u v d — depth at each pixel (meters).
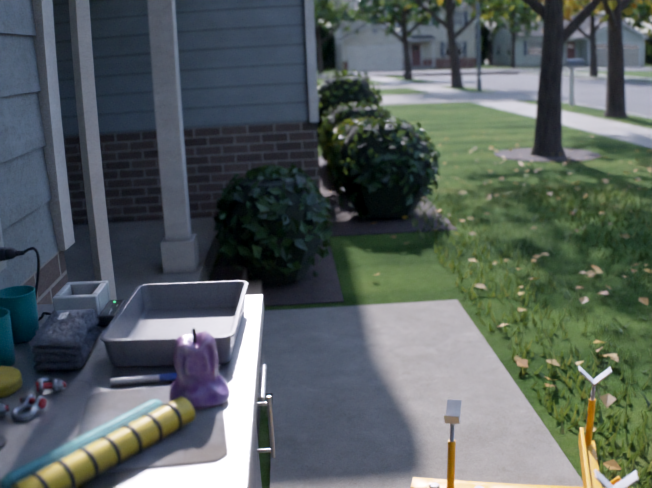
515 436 2.696
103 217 2.222
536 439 2.661
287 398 3.123
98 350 1.431
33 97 1.930
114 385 1.262
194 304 1.655
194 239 4.530
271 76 5.837
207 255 4.911
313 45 5.743
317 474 2.521
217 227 4.662
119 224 5.962
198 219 6.006
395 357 3.502
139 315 1.596
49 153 2.011
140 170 5.961
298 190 4.553
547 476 2.409
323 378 3.308
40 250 1.928
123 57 5.748
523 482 2.387
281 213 4.381
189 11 5.686
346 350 3.616
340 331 3.872
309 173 6.025
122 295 4.089
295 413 2.984
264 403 1.760
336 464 2.582
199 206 6.052
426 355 3.505
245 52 5.783
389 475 2.492
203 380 1.159
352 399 3.087
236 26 5.731
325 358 3.531
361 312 4.145
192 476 0.972
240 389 1.239
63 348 1.322
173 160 4.371
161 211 6.049
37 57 1.946
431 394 3.093
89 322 1.425
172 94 4.278
